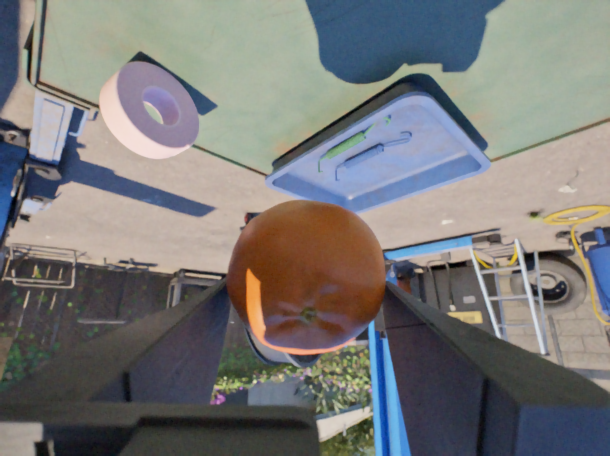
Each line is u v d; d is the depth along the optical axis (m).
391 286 0.120
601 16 0.201
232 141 0.337
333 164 0.378
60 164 1.730
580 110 0.287
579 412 0.053
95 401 0.054
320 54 0.230
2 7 0.925
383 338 3.685
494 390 0.059
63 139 1.346
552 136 0.326
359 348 6.200
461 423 0.069
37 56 0.228
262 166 0.389
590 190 2.117
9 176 1.541
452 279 4.273
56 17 0.204
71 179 1.993
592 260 2.878
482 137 0.328
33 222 2.808
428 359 0.085
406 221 2.739
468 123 0.306
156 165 1.818
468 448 0.066
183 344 0.085
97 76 0.251
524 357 0.068
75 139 1.571
